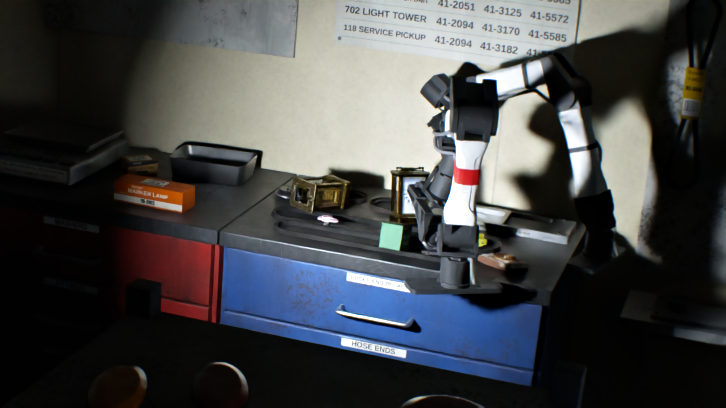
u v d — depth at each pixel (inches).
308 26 137.83
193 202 129.84
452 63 133.58
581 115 119.41
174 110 145.69
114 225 127.69
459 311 118.15
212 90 143.49
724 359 131.65
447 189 119.10
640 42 126.49
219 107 143.73
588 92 120.68
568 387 64.73
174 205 127.92
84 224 129.21
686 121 126.03
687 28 122.39
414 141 137.14
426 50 133.90
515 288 115.39
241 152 141.06
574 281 129.82
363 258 119.63
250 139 143.46
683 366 133.35
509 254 122.54
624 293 133.58
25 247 132.34
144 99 146.60
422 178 127.23
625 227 131.78
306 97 139.98
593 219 119.94
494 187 135.49
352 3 135.27
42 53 149.55
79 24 146.31
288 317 124.19
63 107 150.41
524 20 129.63
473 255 112.04
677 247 129.53
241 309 125.69
